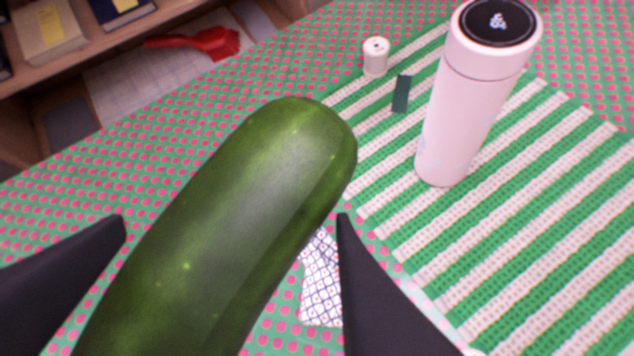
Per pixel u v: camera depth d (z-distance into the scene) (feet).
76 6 3.201
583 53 1.702
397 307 0.214
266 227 0.309
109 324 0.309
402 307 0.214
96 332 0.314
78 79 4.210
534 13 0.872
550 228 1.340
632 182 1.386
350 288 0.239
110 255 0.355
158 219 0.332
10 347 0.243
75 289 0.305
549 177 1.432
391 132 1.613
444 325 1.238
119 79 4.126
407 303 0.218
